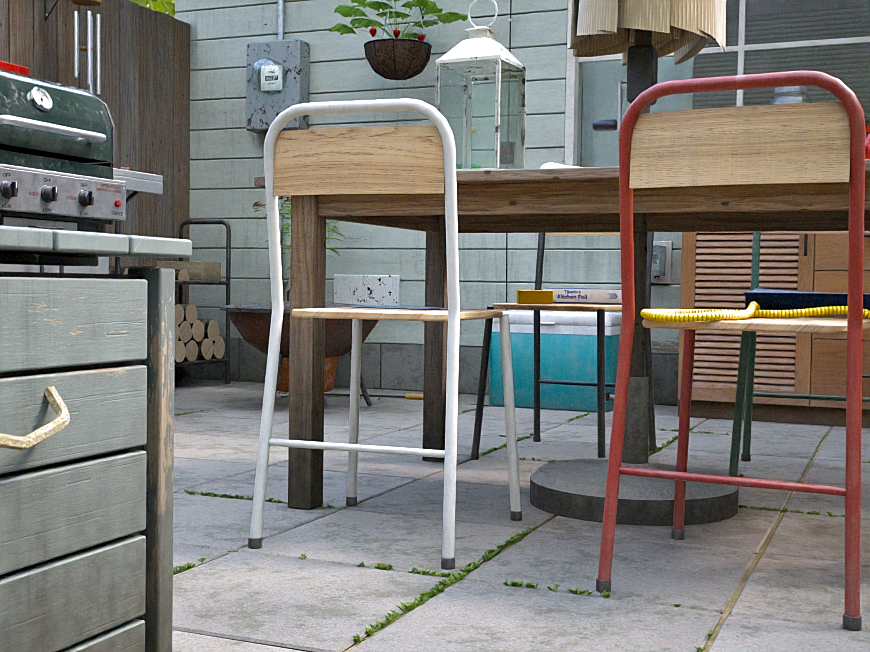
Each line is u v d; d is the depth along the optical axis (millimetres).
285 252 5585
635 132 1838
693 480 1816
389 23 5324
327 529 2305
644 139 1829
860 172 1680
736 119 1745
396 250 5348
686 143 1788
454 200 2001
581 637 1625
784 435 3918
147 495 1229
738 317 1855
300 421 2498
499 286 5151
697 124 1777
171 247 1211
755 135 1734
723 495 2457
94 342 1123
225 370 5546
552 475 2555
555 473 2577
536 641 1604
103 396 1138
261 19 5593
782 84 1713
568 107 4993
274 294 2151
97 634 1168
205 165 5750
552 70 5020
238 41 5649
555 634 1637
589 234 3547
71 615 1105
